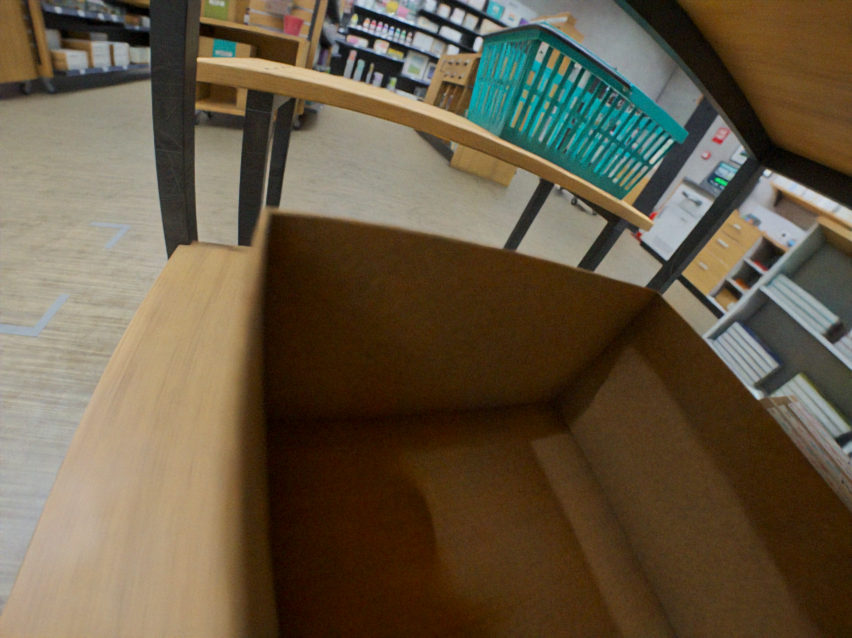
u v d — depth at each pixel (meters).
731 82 0.296
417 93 4.101
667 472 0.220
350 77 4.001
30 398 0.318
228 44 1.162
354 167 1.528
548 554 0.213
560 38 0.385
